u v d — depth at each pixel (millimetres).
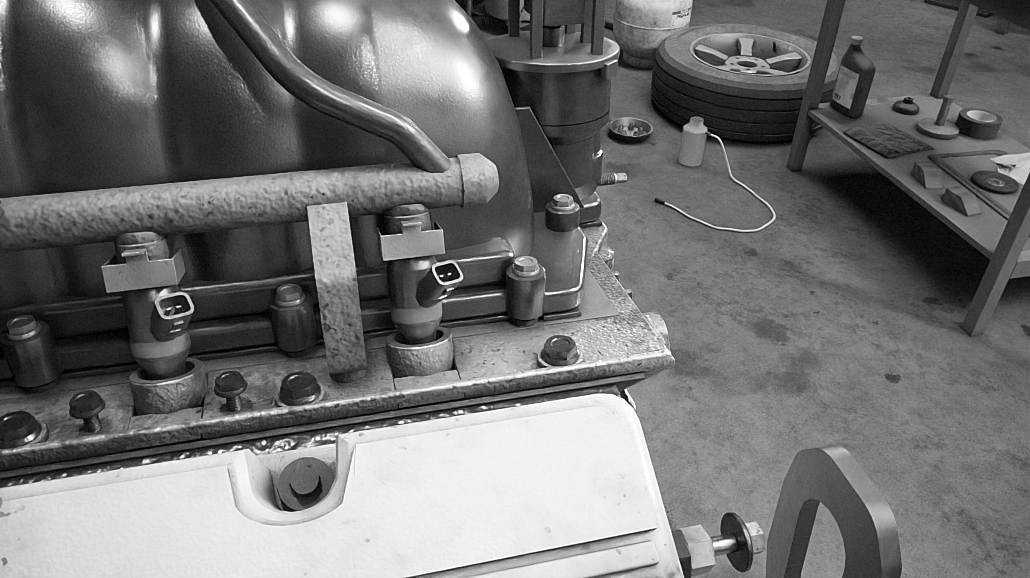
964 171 2261
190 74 336
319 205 335
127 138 333
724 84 2760
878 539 204
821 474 225
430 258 356
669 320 2045
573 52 443
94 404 322
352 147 354
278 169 351
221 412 339
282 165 351
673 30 3276
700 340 1985
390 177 341
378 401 343
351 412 343
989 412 1809
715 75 2784
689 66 2845
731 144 2857
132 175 337
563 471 270
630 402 456
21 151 327
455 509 260
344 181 337
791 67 3070
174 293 322
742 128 2808
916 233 2411
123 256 314
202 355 369
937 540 1529
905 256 2310
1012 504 1603
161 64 337
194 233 355
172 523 247
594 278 435
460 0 3886
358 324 337
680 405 1801
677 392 1835
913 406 1818
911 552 1506
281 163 351
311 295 374
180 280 362
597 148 492
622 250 2296
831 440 1728
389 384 356
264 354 374
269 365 368
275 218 335
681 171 2686
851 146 2389
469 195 349
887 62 3547
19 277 342
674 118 2946
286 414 335
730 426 1754
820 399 1829
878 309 2105
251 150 345
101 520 244
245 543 247
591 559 259
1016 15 1781
